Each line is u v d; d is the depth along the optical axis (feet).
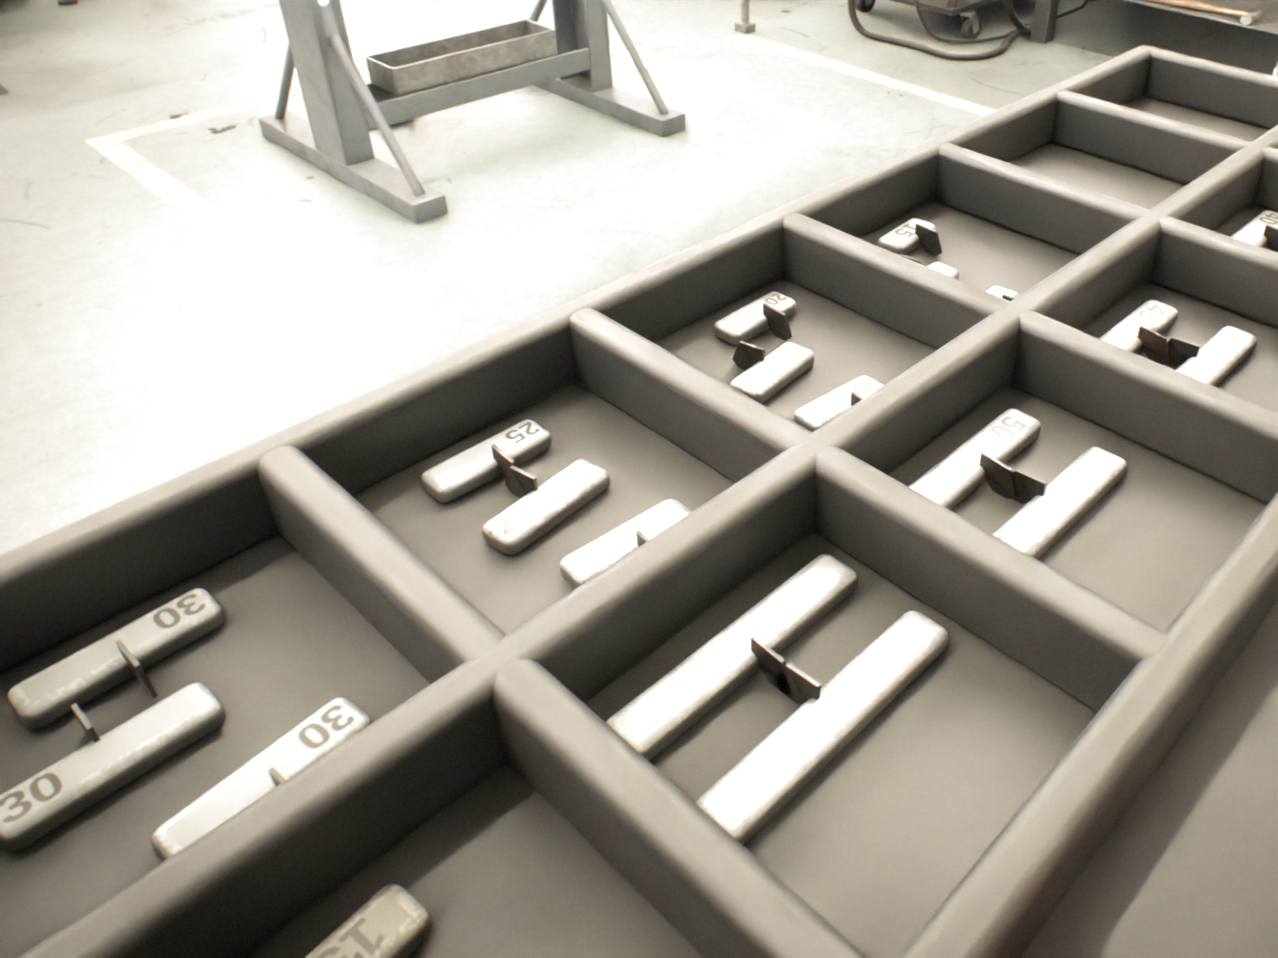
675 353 1.253
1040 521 0.990
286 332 5.800
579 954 0.672
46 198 7.106
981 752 0.804
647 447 1.103
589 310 1.160
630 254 6.656
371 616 0.869
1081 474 1.049
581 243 6.763
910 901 0.706
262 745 0.793
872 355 1.261
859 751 0.802
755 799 0.741
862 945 0.681
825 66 9.833
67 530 0.852
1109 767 0.694
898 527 0.903
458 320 5.950
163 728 0.777
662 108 8.284
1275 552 0.869
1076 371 1.136
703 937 0.646
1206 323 1.343
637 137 8.272
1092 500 1.027
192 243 6.628
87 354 5.572
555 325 1.137
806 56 10.065
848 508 0.940
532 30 8.386
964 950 0.593
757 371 1.186
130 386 5.344
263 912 0.653
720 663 0.840
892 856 0.733
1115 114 1.729
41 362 5.500
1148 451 1.120
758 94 9.157
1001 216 1.542
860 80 9.532
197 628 0.866
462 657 0.760
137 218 6.895
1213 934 0.693
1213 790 0.782
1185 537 1.010
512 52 7.988
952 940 0.597
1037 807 0.669
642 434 1.122
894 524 0.905
